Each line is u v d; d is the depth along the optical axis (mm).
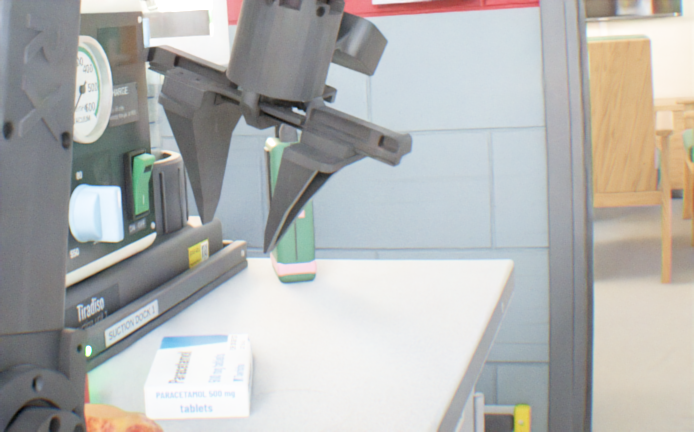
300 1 585
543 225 1887
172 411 609
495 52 1921
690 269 3978
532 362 1891
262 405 625
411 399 613
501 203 1917
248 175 2104
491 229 1923
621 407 2670
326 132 599
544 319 1884
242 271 982
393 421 580
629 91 3861
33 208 328
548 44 1873
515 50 1907
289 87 592
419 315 792
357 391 636
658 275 3957
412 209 1981
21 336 321
